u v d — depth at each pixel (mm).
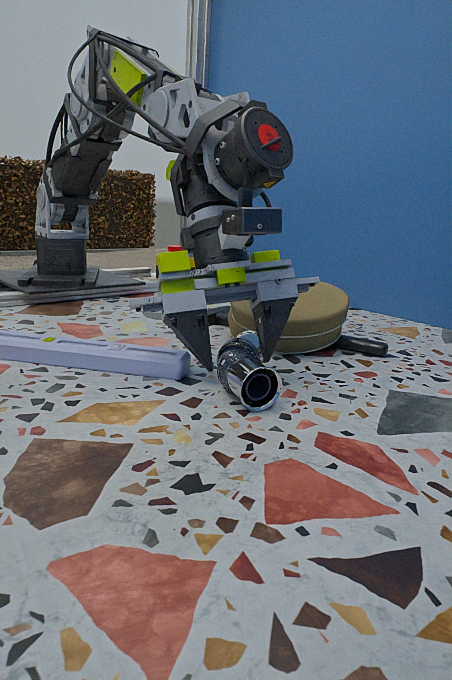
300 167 974
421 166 800
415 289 839
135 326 697
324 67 901
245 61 1034
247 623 215
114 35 597
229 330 675
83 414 408
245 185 426
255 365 433
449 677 197
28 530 265
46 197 825
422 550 270
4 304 758
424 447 390
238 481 325
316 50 908
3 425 381
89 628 208
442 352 667
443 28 745
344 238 925
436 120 772
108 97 652
